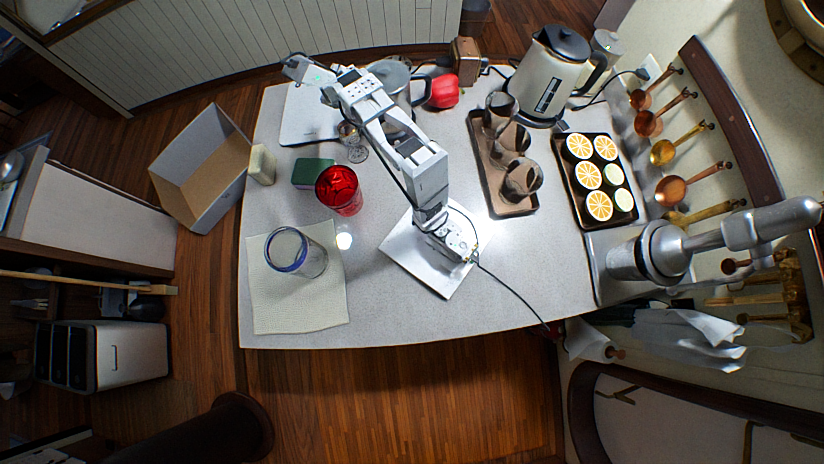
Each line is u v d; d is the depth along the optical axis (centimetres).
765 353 27.9
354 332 48.8
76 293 83.9
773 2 19.5
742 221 22.9
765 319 27.5
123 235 90.3
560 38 45.1
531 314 51.6
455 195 58.0
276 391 112.0
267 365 115.6
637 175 62.6
